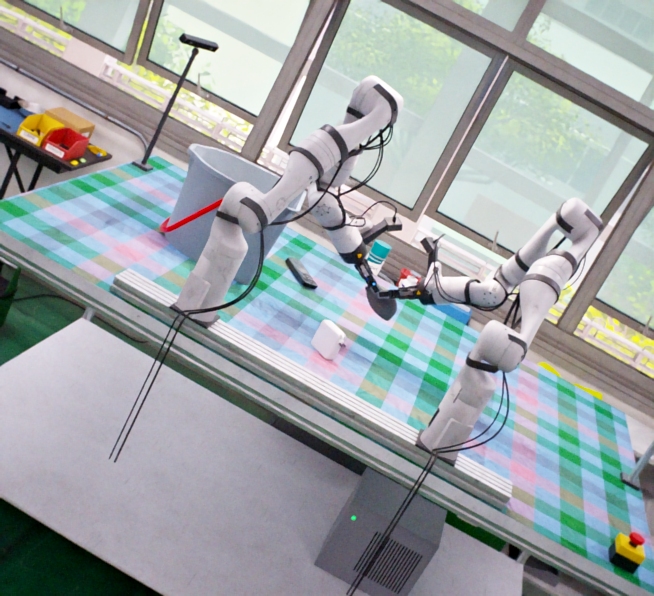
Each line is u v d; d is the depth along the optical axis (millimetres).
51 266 2437
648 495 3980
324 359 2691
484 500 2364
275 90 4142
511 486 2406
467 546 3652
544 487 2606
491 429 2803
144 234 2892
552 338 4156
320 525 3314
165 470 3171
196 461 3310
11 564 2774
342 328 2970
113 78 5645
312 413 2386
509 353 2268
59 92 4237
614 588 2347
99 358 3623
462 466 2381
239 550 2968
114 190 3112
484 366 2295
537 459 2761
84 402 3302
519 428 2915
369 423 2377
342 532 3039
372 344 2968
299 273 3167
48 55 4265
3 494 2667
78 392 3341
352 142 2417
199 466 3291
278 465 3546
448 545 3593
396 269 4168
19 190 4398
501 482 2400
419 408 2695
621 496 2805
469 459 2436
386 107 2432
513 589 3516
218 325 2451
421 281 2813
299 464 3625
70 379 3391
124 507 2888
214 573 2808
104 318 4465
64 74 4272
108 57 5647
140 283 2453
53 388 3286
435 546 2990
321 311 3016
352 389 2598
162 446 3292
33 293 4364
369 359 2847
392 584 3046
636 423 4069
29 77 4247
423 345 3179
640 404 4112
